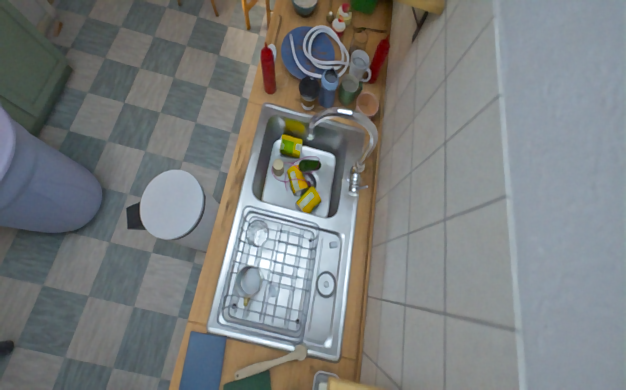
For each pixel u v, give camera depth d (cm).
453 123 49.1
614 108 23.2
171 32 211.0
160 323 152.9
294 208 105.7
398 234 66.3
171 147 183.9
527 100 33.2
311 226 81.1
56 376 139.9
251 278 79.2
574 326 23.4
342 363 78.0
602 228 22.5
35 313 146.5
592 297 22.4
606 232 22.2
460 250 40.4
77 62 192.9
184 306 157.0
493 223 34.6
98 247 160.0
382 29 118.4
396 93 90.0
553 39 30.9
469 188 40.9
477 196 38.7
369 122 62.5
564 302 24.6
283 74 104.6
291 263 84.7
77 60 193.4
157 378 145.3
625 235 20.9
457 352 37.1
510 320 29.4
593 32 26.3
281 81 103.5
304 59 106.5
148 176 176.1
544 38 32.2
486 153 38.4
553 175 27.9
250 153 92.8
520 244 30.5
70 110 182.0
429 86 63.2
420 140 62.9
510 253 31.0
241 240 77.5
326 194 109.2
